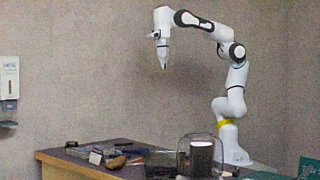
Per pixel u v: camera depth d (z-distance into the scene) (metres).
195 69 5.022
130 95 4.687
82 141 4.487
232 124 4.539
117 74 4.604
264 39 5.436
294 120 5.623
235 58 4.427
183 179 3.457
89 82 4.474
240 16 5.248
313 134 5.501
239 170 3.716
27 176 4.261
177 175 3.528
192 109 5.044
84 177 3.987
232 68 4.513
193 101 5.042
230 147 4.519
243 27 5.279
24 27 4.143
